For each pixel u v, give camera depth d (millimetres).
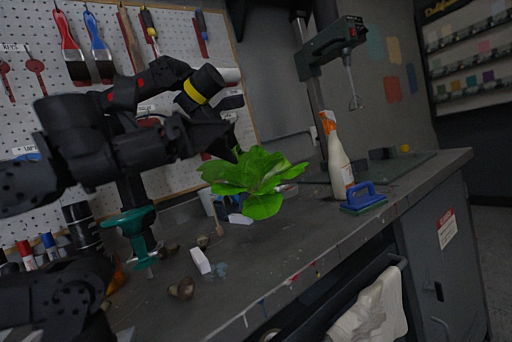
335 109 1462
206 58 986
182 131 279
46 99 257
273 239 540
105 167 281
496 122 1900
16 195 241
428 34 2057
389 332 486
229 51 1047
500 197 2009
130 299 446
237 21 1050
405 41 2005
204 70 473
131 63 831
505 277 1304
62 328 255
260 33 1177
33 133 257
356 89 1591
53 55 716
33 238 673
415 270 657
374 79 1717
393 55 1883
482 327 923
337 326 420
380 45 1784
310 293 1040
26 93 679
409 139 1960
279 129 1213
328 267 429
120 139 294
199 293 404
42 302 255
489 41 1796
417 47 2124
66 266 299
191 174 928
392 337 494
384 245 615
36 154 641
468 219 897
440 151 940
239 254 511
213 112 527
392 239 624
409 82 2008
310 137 1332
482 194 2107
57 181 256
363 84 1639
